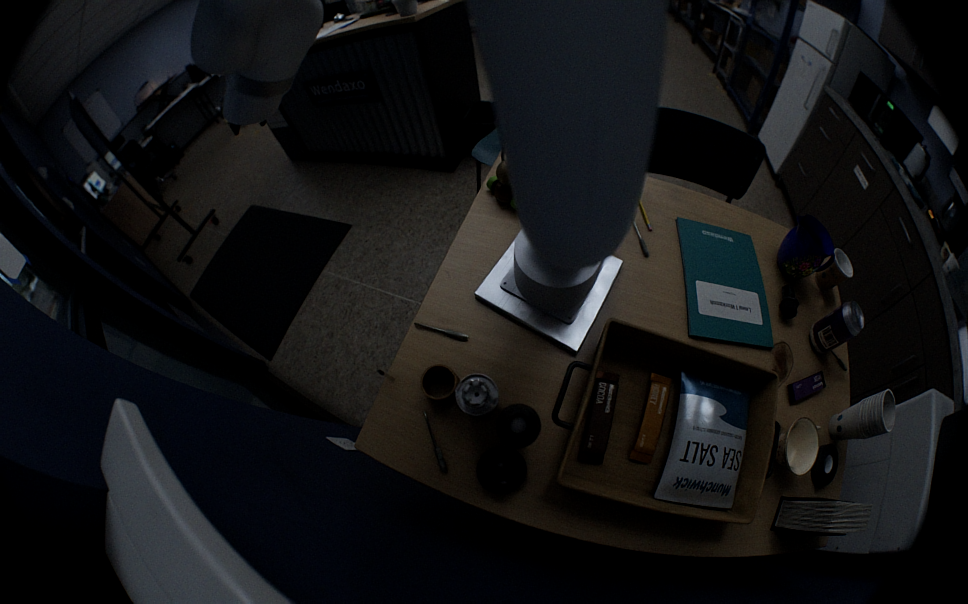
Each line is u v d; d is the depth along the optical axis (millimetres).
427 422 397
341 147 1886
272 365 1296
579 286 384
